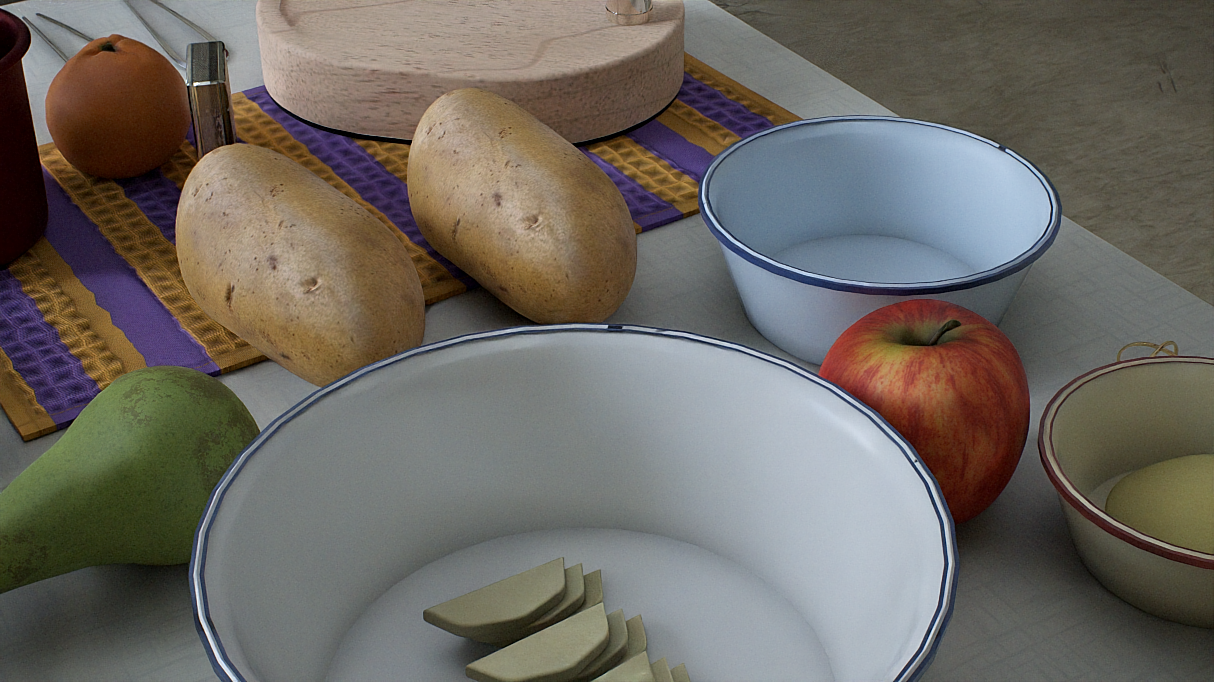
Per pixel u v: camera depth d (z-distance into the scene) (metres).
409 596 0.524
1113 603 0.524
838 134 0.685
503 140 0.646
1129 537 0.495
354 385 0.516
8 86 0.656
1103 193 2.306
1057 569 0.537
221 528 0.464
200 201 0.619
